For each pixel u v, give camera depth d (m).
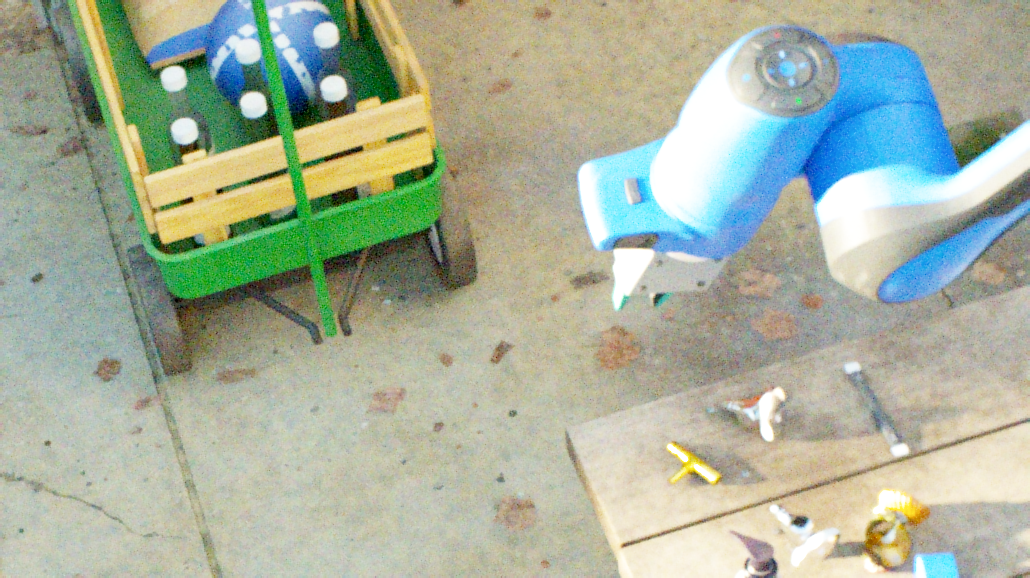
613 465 1.877
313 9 2.961
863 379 1.883
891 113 1.350
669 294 1.587
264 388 3.062
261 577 2.850
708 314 3.008
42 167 3.444
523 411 2.954
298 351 3.096
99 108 3.395
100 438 3.055
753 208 1.402
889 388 1.879
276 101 2.591
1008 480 1.797
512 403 2.967
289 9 2.939
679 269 1.510
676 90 3.307
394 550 2.841
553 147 3.274
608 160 1.450
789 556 1.785
